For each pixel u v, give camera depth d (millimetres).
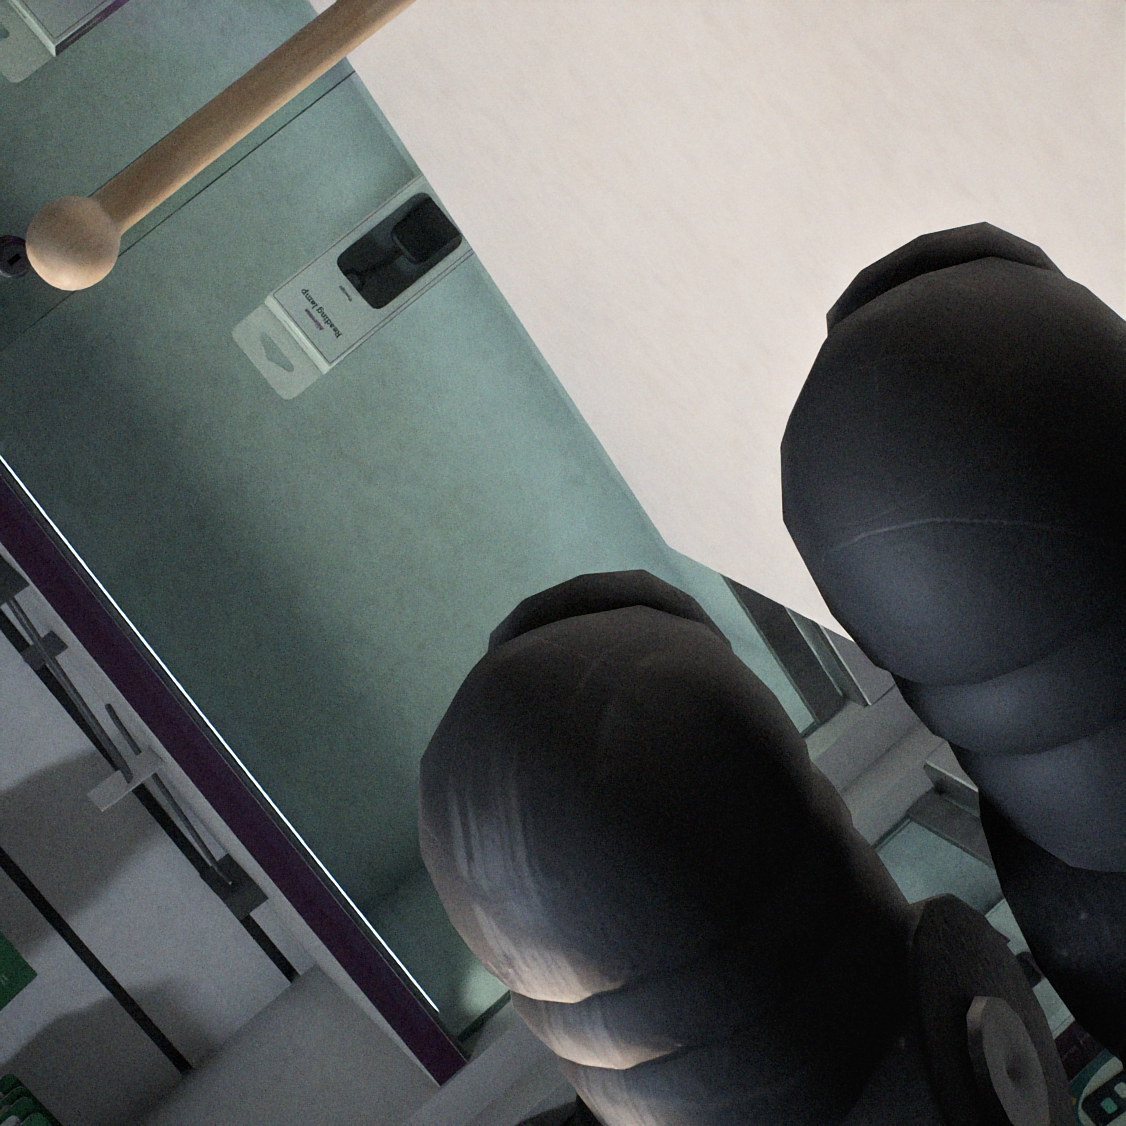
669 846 92
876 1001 97
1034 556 87
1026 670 90
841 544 90
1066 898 96
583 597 100
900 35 378
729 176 468
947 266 94
